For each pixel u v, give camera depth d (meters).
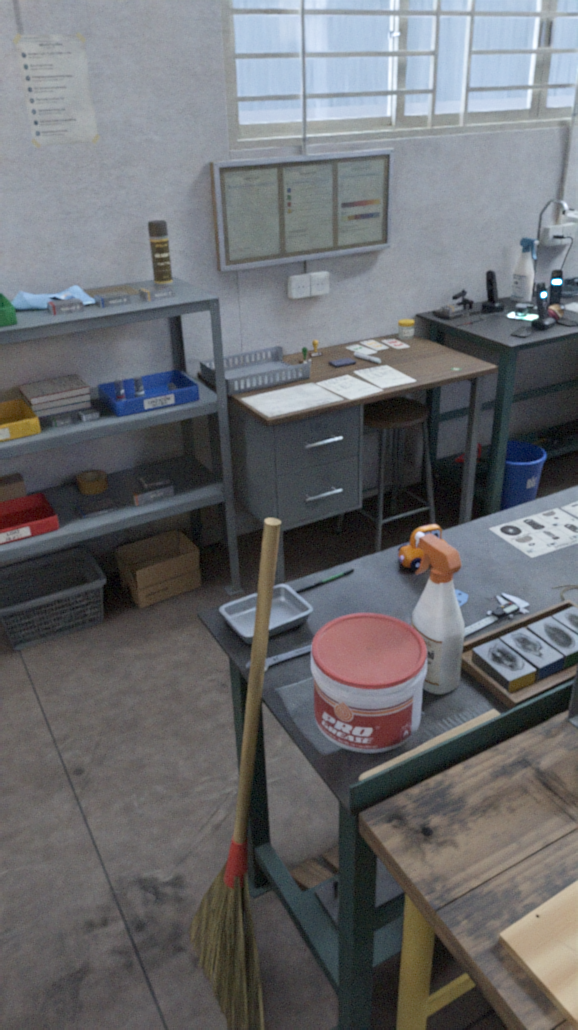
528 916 0.950
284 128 2.871
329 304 3.179
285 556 3.280
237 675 1.585
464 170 3.227
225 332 3.005
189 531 3.308
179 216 2.735
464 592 1.618
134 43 2.443
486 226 3.400
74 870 1.981
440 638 1.290
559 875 1.014
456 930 0.953
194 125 2.632
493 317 3.311
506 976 0.902
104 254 2.665
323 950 1.608
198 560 3.035
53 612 2.773
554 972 0.889
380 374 2.917
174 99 2.568
